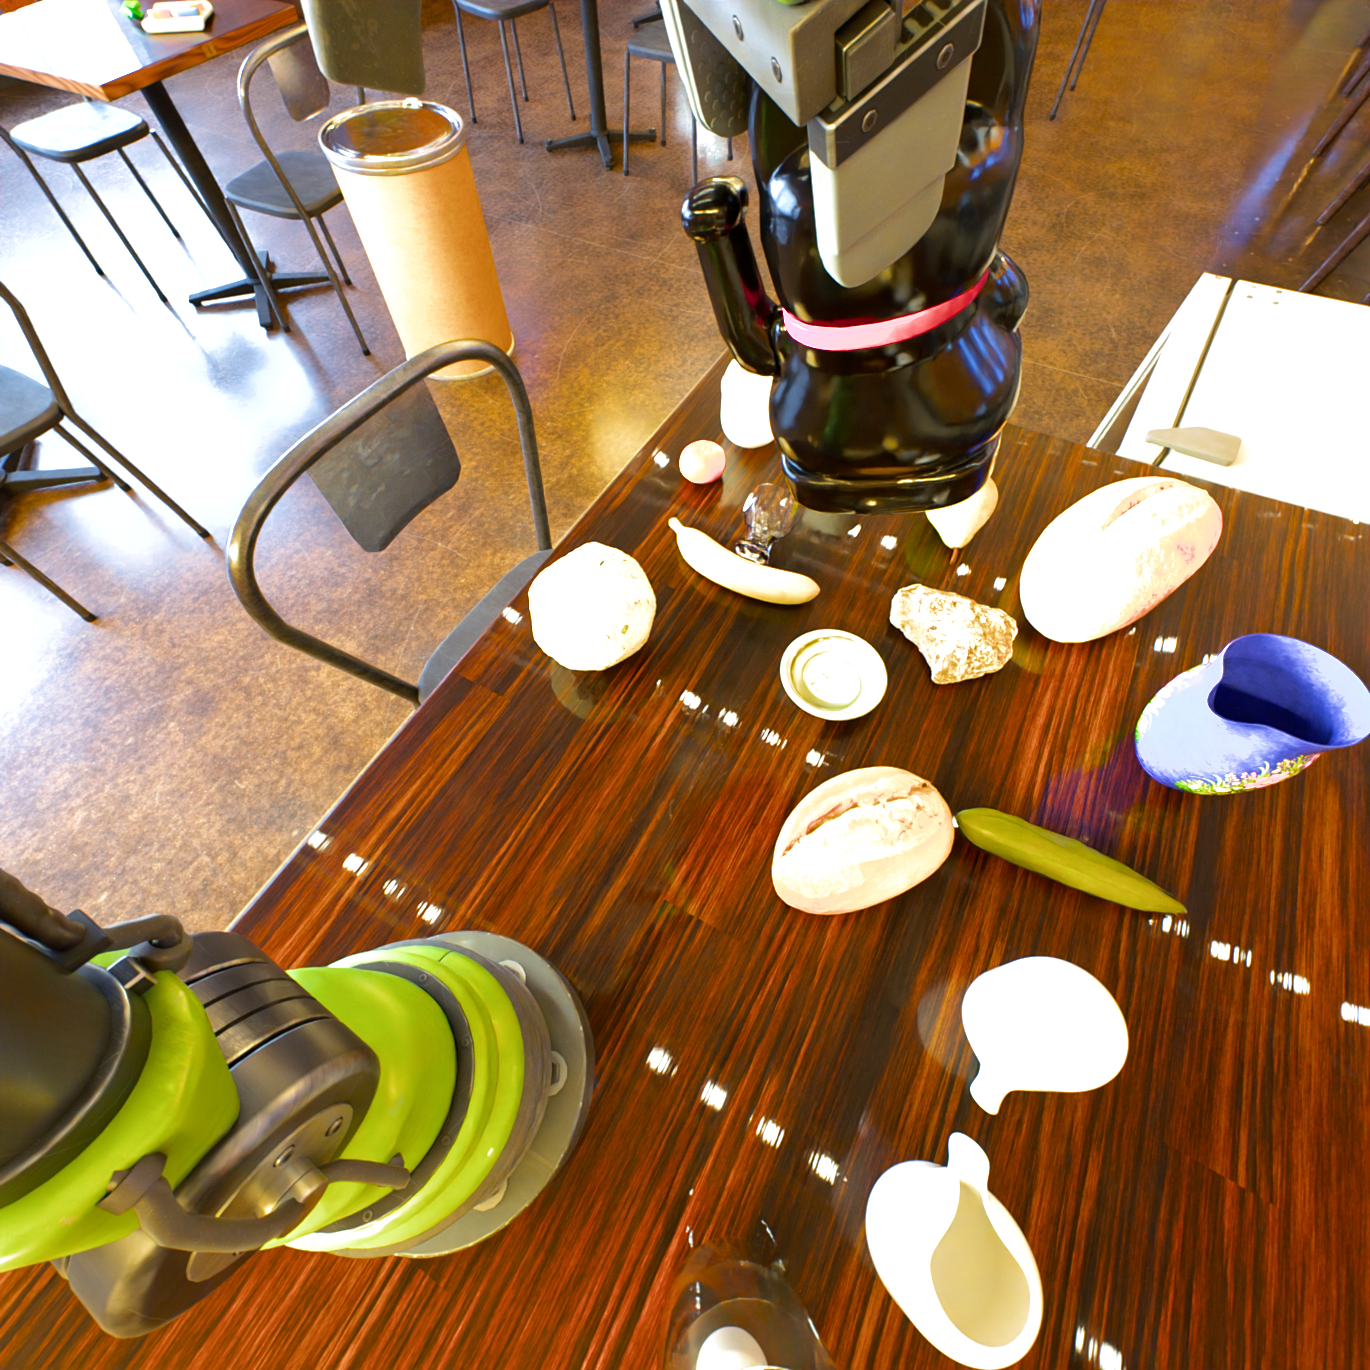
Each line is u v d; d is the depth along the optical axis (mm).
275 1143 169
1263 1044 436
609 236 2855
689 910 487
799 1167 405
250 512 648
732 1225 391
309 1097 174
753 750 554
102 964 154
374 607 1802
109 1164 130
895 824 436
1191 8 4083
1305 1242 386
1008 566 655
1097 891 466
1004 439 754
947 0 145
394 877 504
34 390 1584
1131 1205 394
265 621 703
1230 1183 399
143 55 1851
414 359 746
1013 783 534
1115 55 3752
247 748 1583
